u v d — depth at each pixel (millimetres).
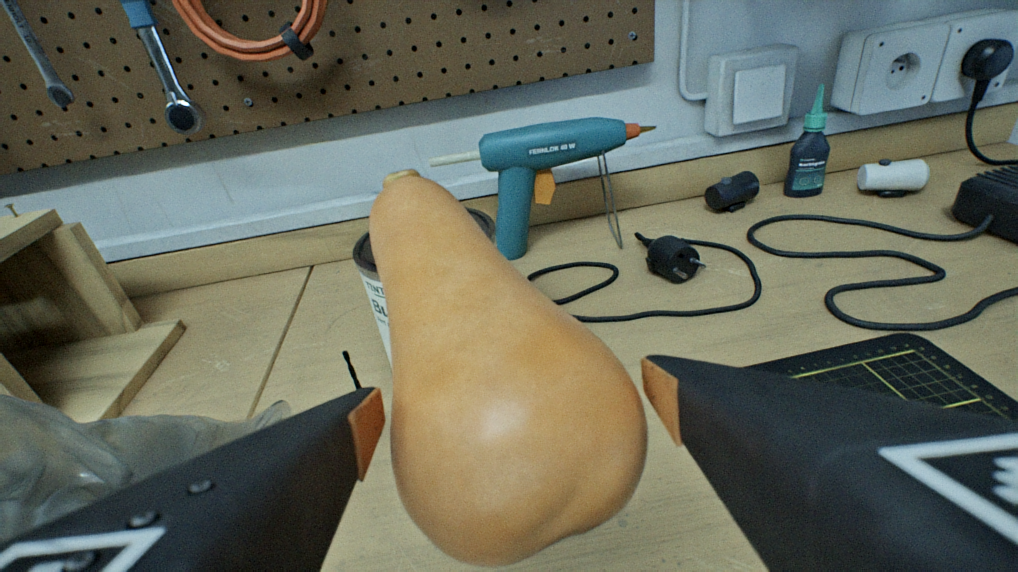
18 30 445
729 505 87
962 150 644
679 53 569
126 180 575
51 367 493
